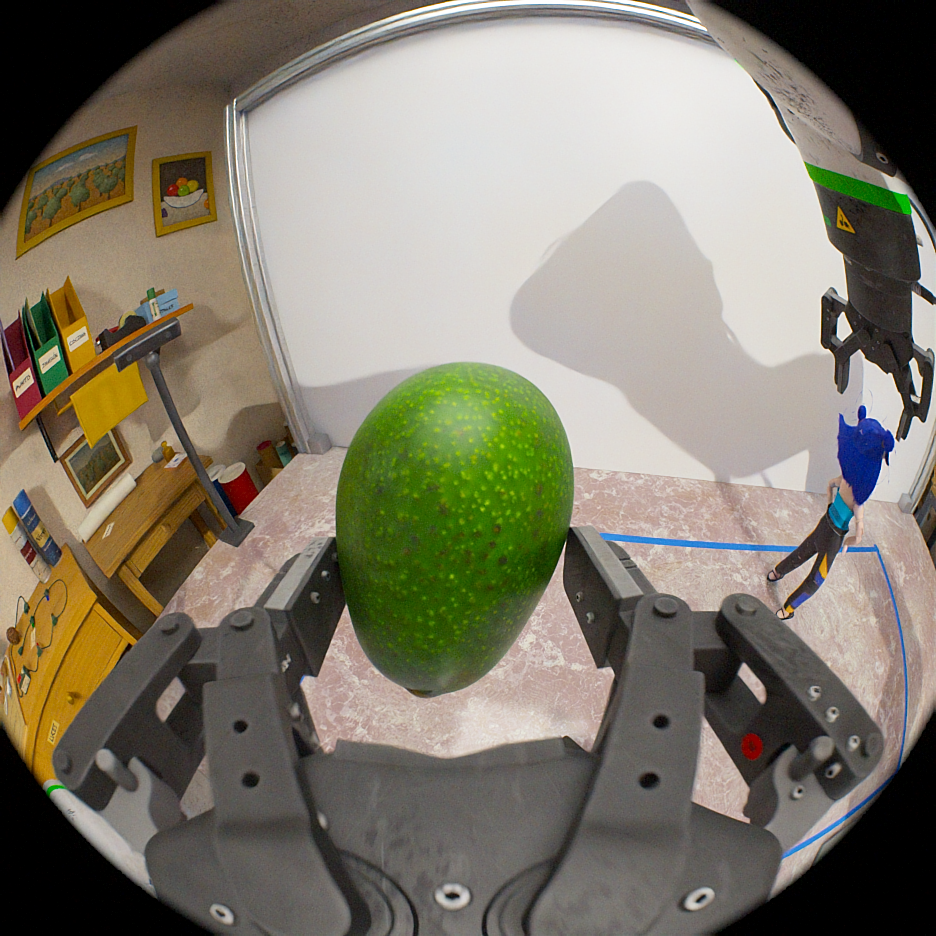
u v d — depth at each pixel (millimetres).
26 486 368
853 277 95
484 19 169
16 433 317
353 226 474
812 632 271
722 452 513
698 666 52
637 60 169
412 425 78
